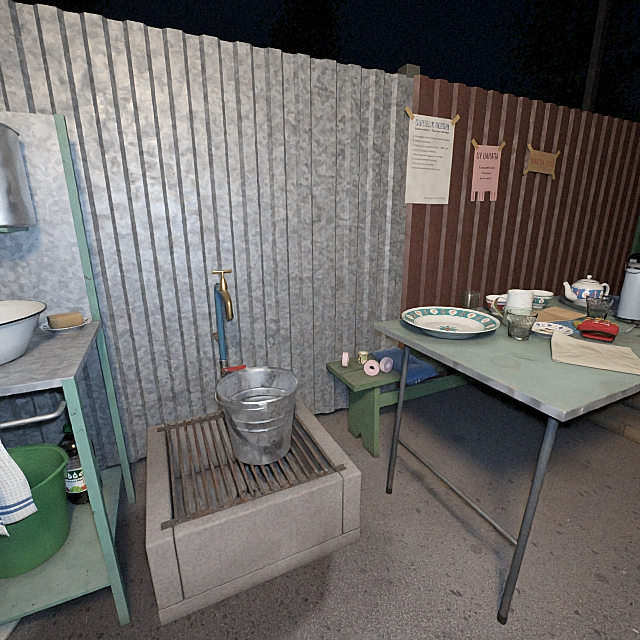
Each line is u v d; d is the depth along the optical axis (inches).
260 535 41.68
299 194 62.43
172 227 55.53
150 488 43.50
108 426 58.93
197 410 64.96
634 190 106.27
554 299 65.98
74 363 33.52
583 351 39.88
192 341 61.38
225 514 39.66
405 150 69.81
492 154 78.54
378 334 78.59
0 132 34.30
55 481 38.85
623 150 99.00
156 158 51.66
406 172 71.18
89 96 47.12
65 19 44.14
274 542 42.89
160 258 55.27
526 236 91.50
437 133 71.03
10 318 38.94
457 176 77.02
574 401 29.39
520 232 89.11
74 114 46.43
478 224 82.28
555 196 92.46
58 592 35.97
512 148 81.76
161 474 45.90
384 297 76.41
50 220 43.15
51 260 44.21
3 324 30.66
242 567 41.75
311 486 43.81
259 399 53.51
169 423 57.39
